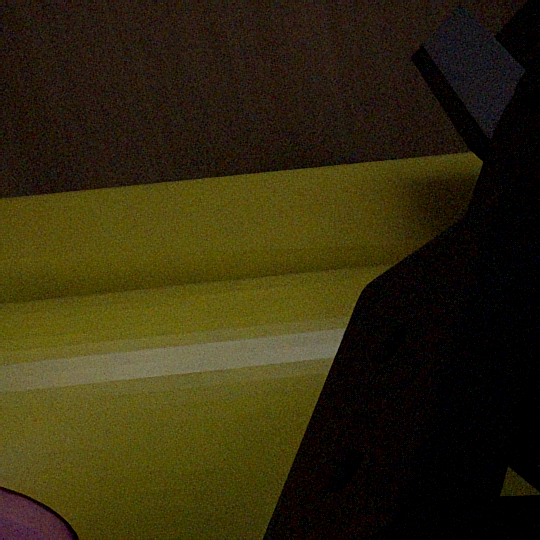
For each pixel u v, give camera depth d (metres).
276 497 0.133
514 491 0.136
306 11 0.264
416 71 0.271
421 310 0.082
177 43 0.269
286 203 0.156
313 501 0.077
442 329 0.078
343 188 0.159
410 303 0.085
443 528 0.070
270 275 0.147
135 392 0.132
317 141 0.282
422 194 0.156
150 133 0.282
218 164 0.287
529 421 0.090
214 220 0.153
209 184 0.163
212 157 0.285
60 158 0.287
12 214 0.159
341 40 0.267
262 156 0.285
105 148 0.285
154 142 0.284
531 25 0.136
